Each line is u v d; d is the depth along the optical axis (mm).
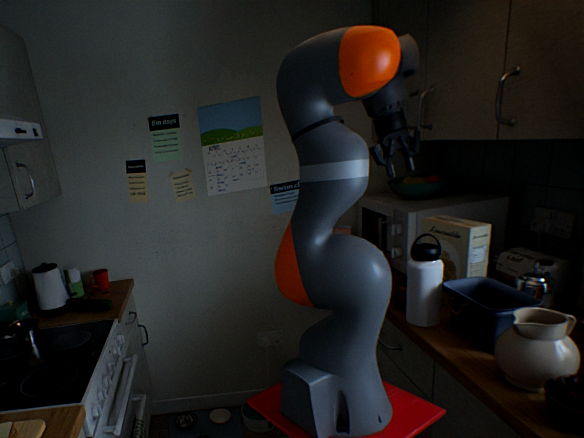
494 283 1101
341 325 843
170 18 1750
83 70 1834
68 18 1768
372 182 1936
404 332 1240
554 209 1312
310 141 786
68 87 1861
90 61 1820
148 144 1927
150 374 2354
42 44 1807
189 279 2146
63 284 1843
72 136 1932
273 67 1793
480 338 1046
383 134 1093
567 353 815
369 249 801
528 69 986
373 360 879
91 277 2012
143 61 1810
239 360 2294
